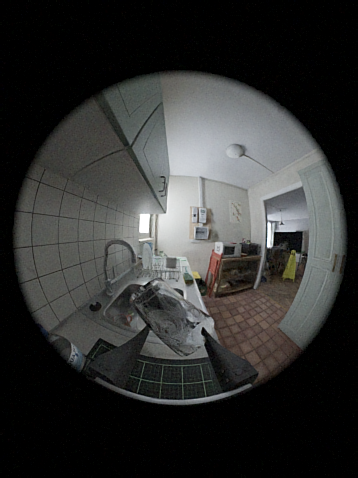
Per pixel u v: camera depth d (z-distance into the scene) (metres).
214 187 1.779
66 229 0.154
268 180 1.006
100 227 0.370
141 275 0.626
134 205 0.586
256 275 1.436
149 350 0.111
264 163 0.725
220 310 1.072
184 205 1.783
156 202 0.552
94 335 0.084
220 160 1.086
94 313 0.171
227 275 1.464
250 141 0.478
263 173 0.968
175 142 0.807
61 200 0.110
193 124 0.477
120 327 0.168
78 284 0.186
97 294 0.277
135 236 0.871
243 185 1.678
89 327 0.100
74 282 0.167
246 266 1.855
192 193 1.775
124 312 0.348
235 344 0.399
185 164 1.347
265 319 0.553
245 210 1.823
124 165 0.176
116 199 0.428
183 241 1.815
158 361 0.079
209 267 1.746
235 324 0.704
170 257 0.808
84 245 0.257
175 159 1.209
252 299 1.115
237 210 1.811
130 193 0.382
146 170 0.245
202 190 1.777
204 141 0.742
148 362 0.071
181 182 1.757
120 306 0.335
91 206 0.280
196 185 1.768
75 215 0.192
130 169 0.202
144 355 0.090
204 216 1.726
